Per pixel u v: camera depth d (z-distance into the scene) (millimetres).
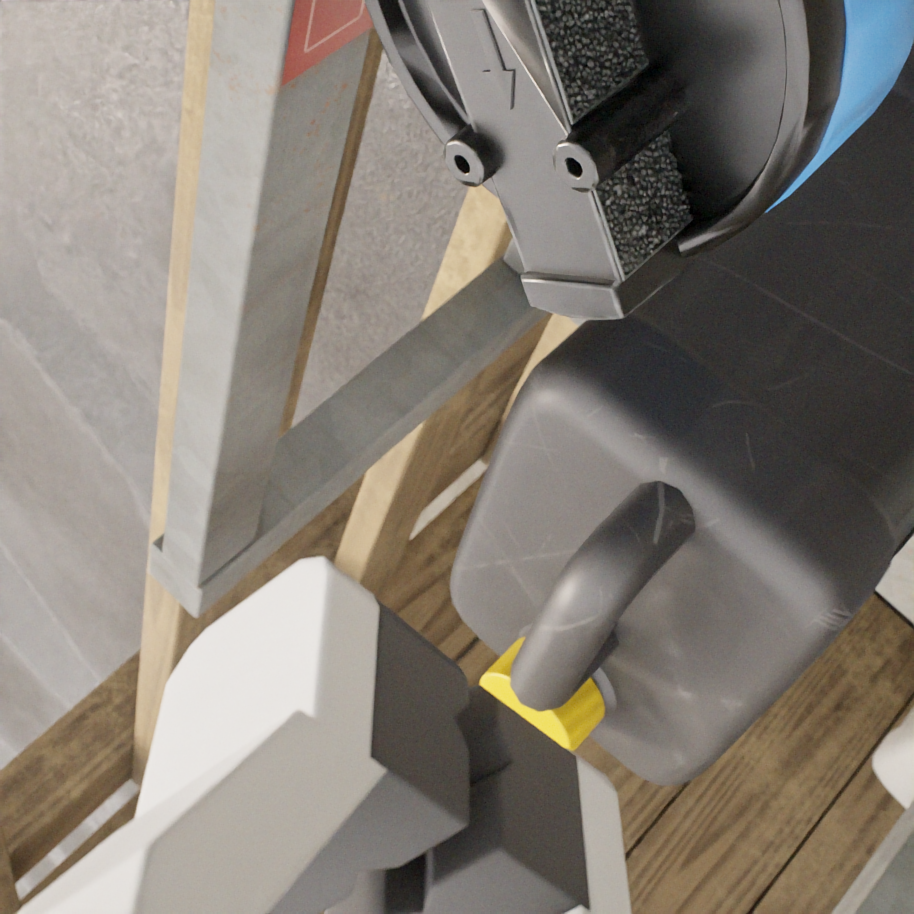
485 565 546
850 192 504
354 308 2481
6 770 1429
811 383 460
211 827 75
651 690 521
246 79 392
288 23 366
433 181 2105
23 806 1418
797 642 441
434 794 95
